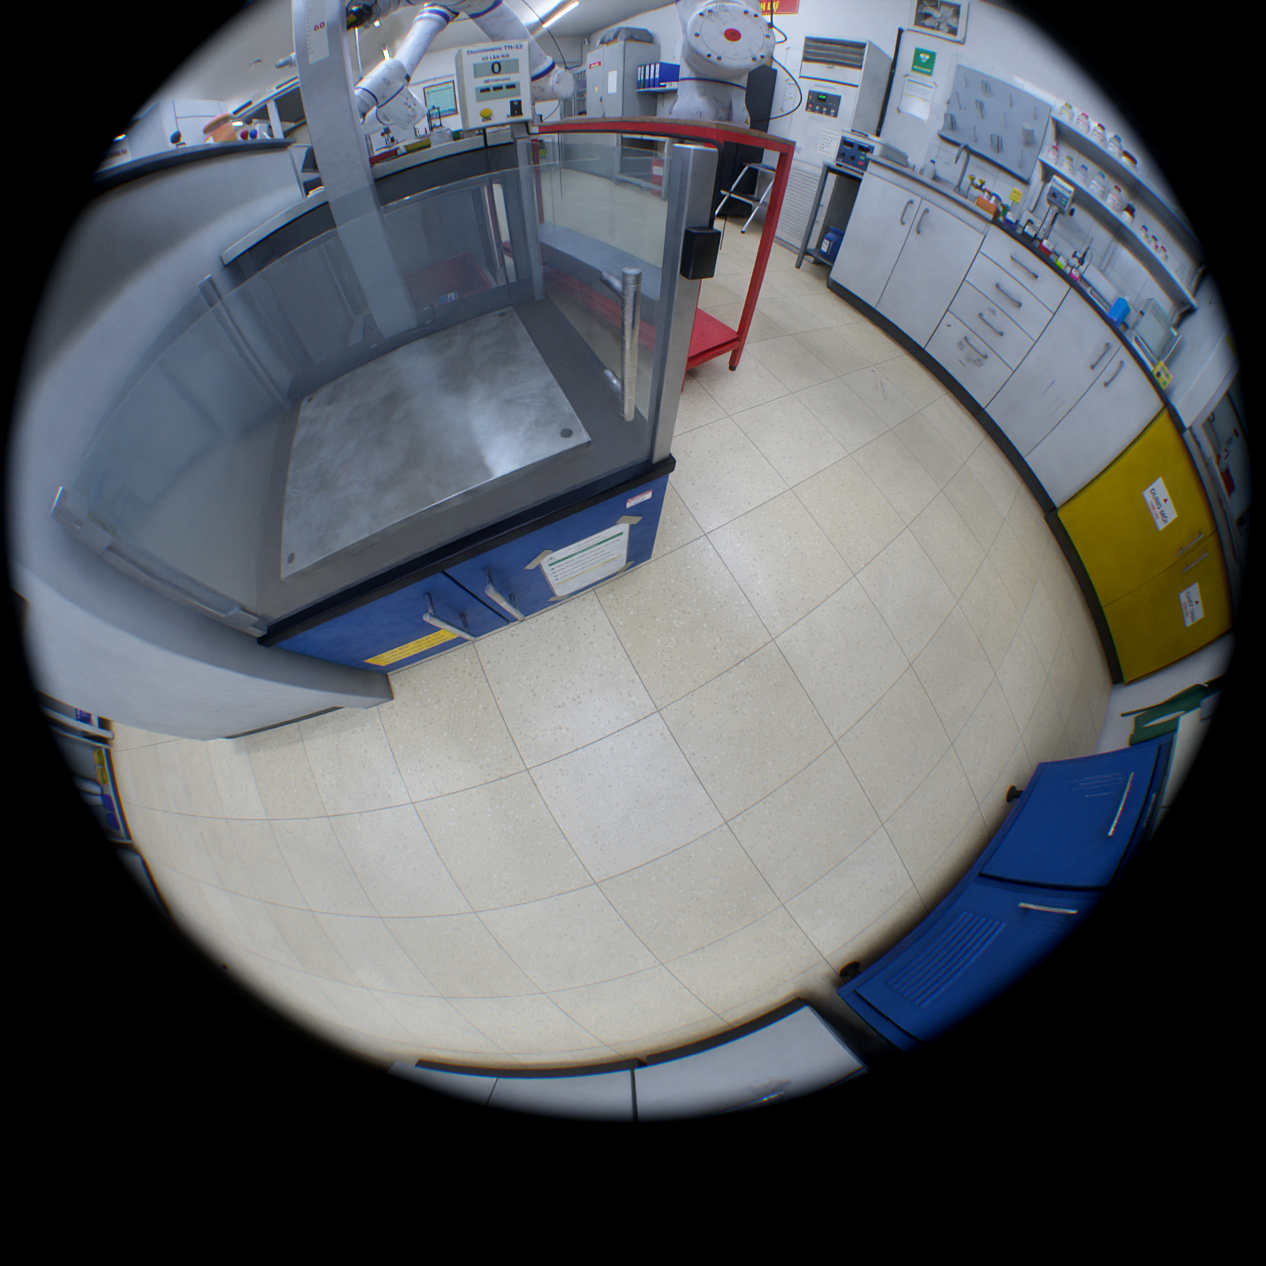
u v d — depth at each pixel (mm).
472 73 226
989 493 957
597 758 584
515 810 511
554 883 421
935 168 924
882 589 774
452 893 370
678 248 218
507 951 292
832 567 809
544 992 217
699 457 975
